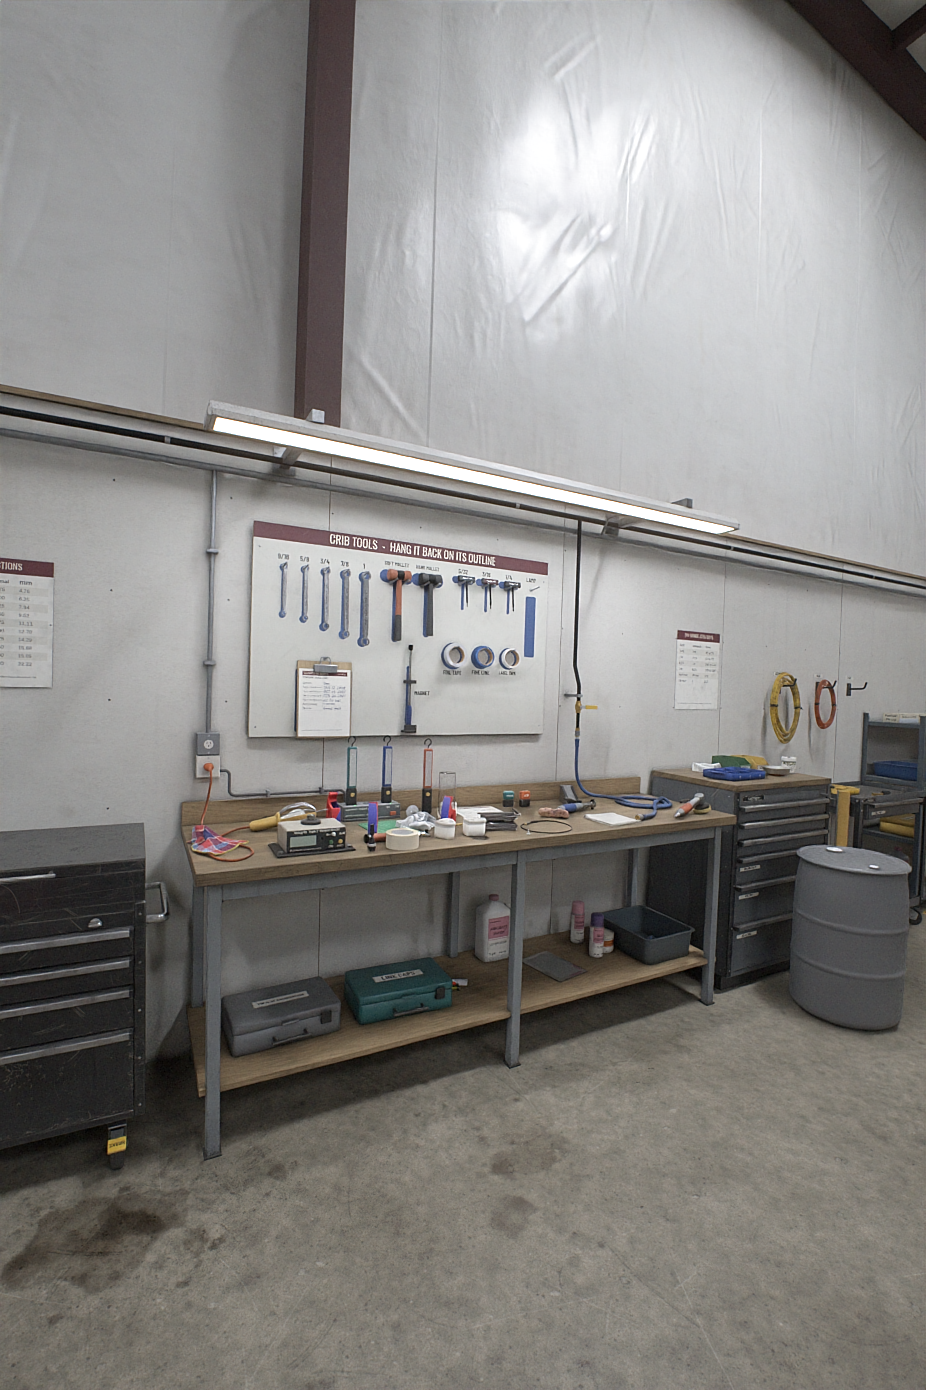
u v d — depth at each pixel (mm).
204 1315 1406
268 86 2687
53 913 1723
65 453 2157
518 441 3347
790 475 4447
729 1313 1449
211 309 2608
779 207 4312
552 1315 1438
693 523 2940
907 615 4758
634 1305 1467
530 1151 1971
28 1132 1707
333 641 2613
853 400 4806
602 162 3552
